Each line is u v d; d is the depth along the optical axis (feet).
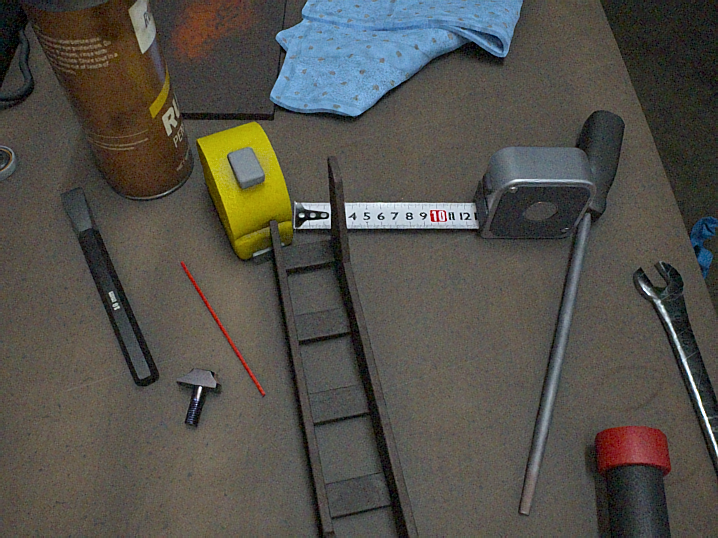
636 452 0.986
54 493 1.035
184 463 1.072
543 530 1.029
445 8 1.664
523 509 1.031
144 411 1.121
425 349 1.207
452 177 1.451
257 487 1.055
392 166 1.463
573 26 1.789
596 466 1.091
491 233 1.337
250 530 1.016
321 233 1.351
